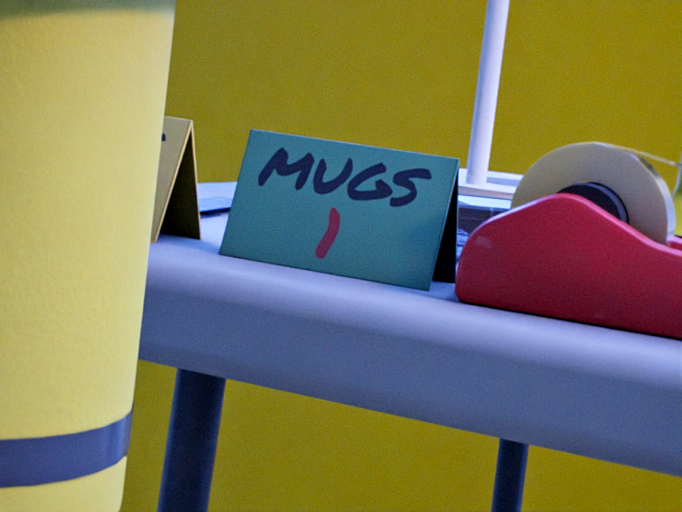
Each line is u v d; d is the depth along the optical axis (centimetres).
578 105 183.4
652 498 181.2
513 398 62.3
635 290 64.8
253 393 203.5
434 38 190.9
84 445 41.2
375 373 64.6
